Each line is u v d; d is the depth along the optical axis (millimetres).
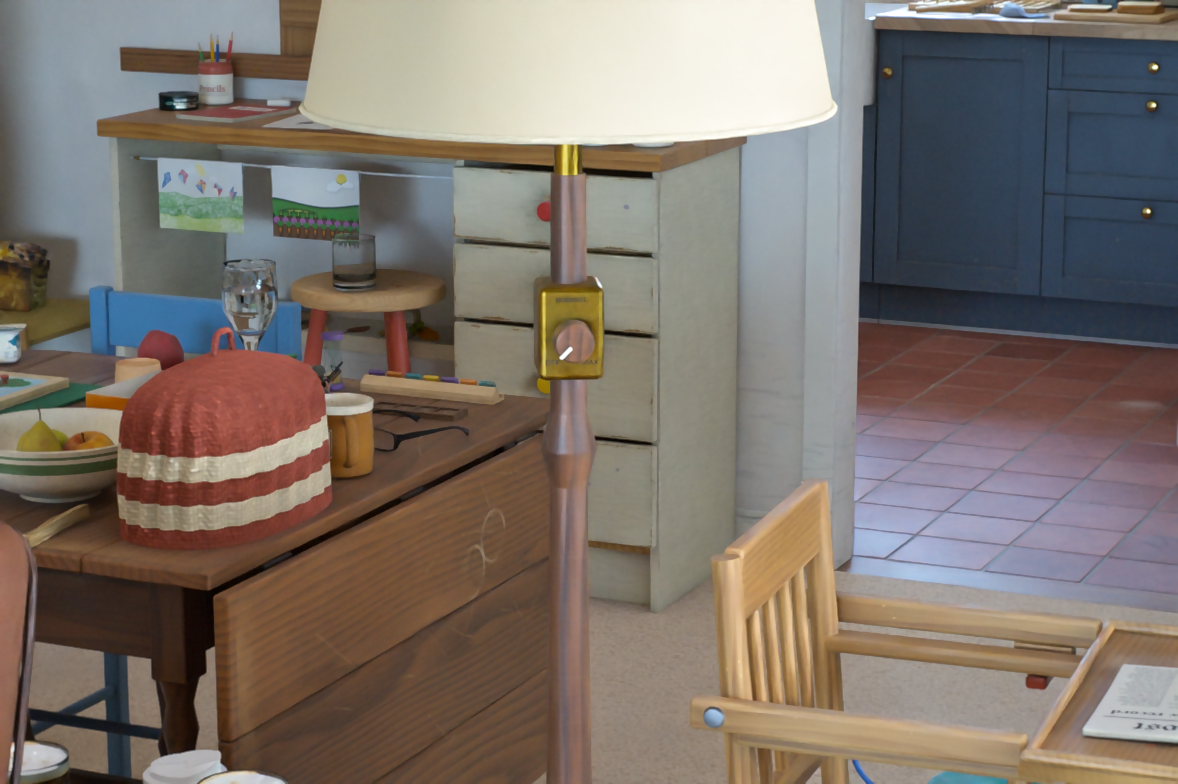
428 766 3580
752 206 5652
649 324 5312
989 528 6056
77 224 6344
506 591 3746
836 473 5700
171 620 3176
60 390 3973
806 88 2084
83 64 6251
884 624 2882
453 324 5992
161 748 3925
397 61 2020
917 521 6112
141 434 3191
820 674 2877
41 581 3257
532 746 3869
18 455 3312
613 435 5391
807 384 5664
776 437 5731
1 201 6418
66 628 3255
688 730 4793
